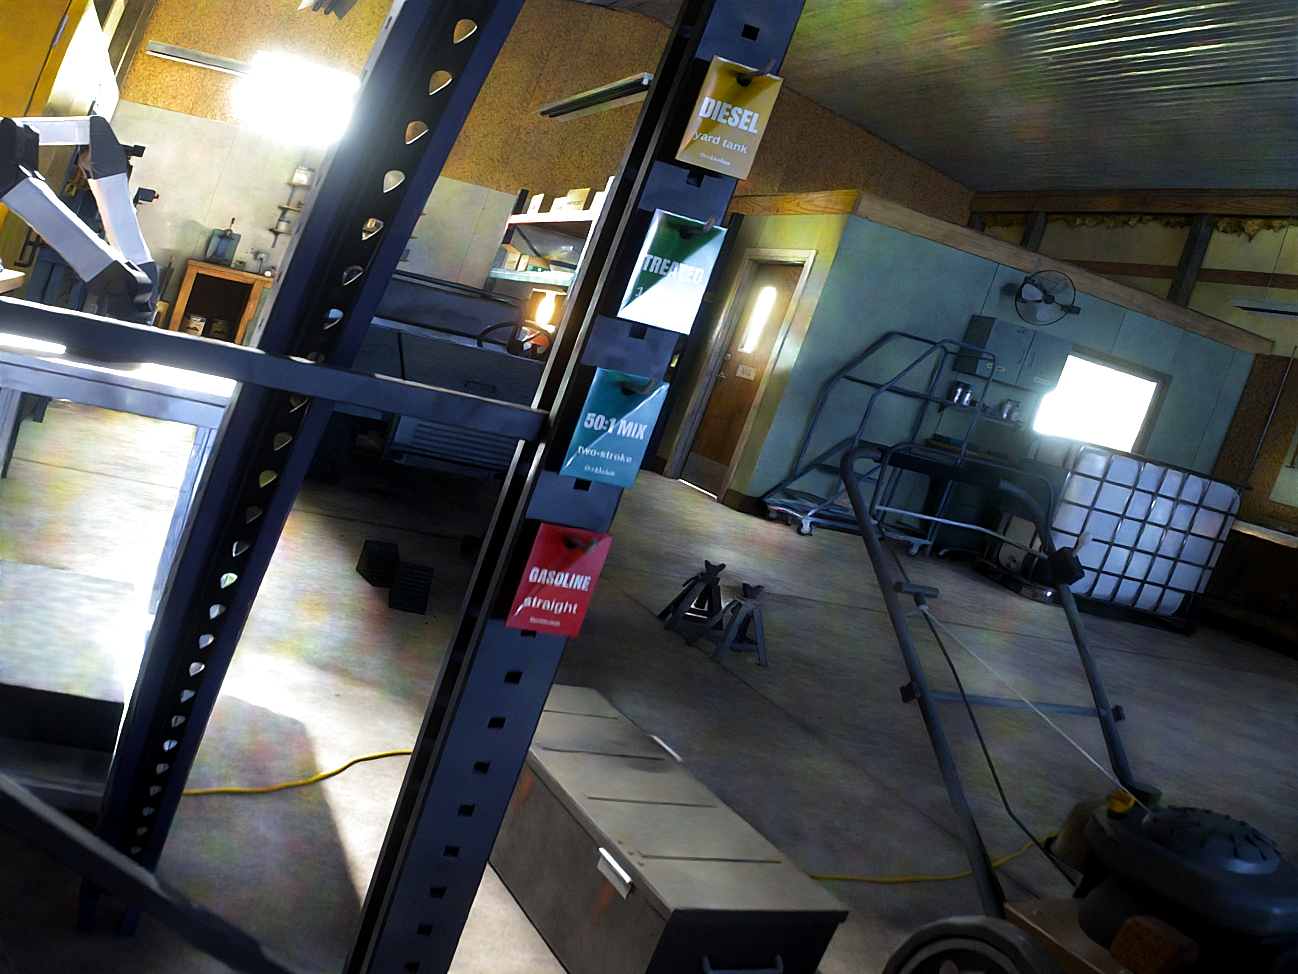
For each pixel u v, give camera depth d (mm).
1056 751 3823
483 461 5270
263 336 973
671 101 982
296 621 3240
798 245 8770
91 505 3930
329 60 11259
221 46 10888
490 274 11568
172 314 10809
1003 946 1470
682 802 1930
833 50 11151
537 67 11928
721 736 3162
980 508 8618
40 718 1729
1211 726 4831
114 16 8978
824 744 3310
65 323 891
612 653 3758
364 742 2492
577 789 1883
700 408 9601
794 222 8916
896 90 11565
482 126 11924
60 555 3249
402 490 5881
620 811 1833
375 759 2414
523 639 1063
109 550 3441
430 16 890
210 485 1059
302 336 1054
